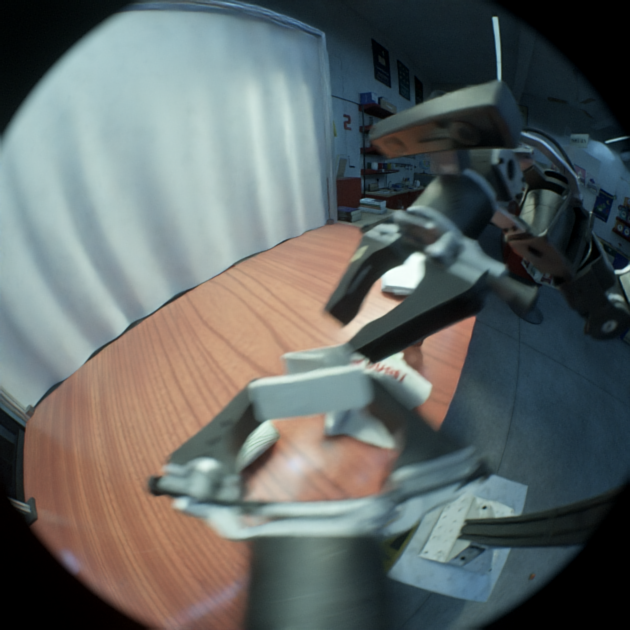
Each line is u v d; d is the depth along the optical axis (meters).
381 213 1.781
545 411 0.756
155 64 0.217
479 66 1.406
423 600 0.242
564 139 1.448
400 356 0.339
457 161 0.101
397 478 0.071
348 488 0.227
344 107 1.704
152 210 0.472
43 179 0.170
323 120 0.769
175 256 0.588
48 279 0.277
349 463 0.256
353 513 0.052
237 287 0.646
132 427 0.285
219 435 0.096
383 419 0.119
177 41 0.203
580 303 0.101
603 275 0.071
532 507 0.389
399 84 2.098
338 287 0.176
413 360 0.388
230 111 0.477
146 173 0.403
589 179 0.484
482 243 2.789
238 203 0.691
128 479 0.204
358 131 2.064
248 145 0.590
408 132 0.103
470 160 0.103
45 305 0.279
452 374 0.349
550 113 1.336
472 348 1.266
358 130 2.055
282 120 0.621
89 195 0.298
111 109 0.224
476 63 1.358
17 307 0.194
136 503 0.175
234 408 0.117
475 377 1.088
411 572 0.213
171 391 0.359
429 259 0.117
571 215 0.082
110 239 0.397
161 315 0.565
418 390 0.286
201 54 0.283
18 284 0.189
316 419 0.317
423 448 0.081
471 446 0.775
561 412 0.697
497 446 0.726
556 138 1.592
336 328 0.476
